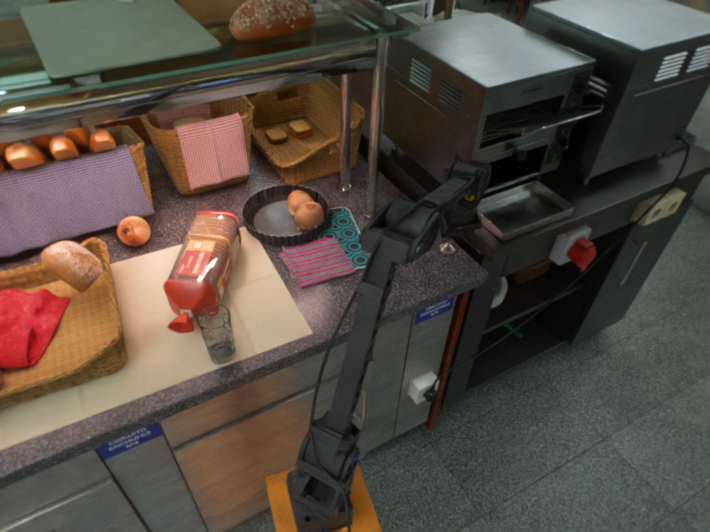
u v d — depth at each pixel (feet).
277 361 3.680
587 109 4.696
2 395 3.208
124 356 3.557
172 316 3.946
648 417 6.662
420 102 4.668
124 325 3.871
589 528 5.649
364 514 3.015
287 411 4.365
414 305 4.120
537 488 5.951
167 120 5.455
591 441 6.396
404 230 2.527
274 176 5.374
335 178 5.376
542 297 6.193
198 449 4.057
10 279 3.990
